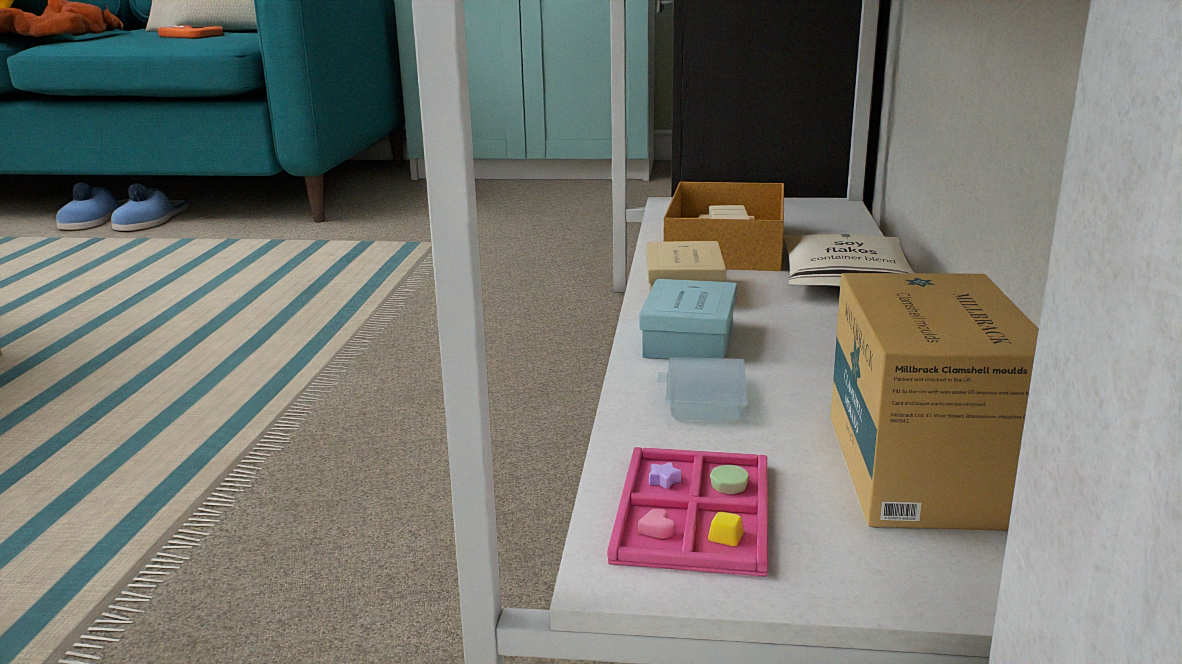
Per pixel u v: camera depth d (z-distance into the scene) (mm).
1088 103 465
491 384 1525
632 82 2728
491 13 2714
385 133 2832
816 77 1838
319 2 2295
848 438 881
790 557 758
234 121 2360
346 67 2477
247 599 1029
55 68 2324
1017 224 1042
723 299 1150
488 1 2704
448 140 590
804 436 944
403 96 2817
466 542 692
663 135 3083
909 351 744
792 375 1078
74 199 2512
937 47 1420
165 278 2063
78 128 2413
